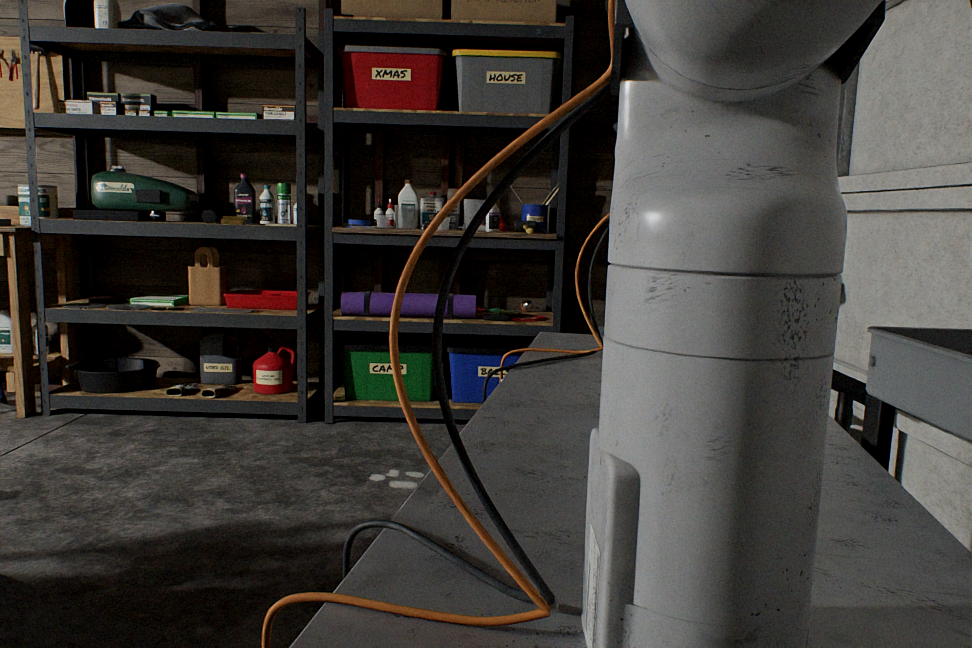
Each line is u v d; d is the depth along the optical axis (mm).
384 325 3548
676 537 296
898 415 1775
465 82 3446
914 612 391
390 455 3169
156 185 3572
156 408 3601
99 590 1987
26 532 2322
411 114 3408
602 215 4012
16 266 3451
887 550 465
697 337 283
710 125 328
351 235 3487
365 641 349
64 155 3970
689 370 286
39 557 2161
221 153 3968
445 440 3403
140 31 3351
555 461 616
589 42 3884
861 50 300
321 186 3884
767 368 282
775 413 285
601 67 3902
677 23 261
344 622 365
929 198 1676
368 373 3638
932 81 1733
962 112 1619
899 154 1863
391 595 392
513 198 4000
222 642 1766
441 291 379
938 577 431
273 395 3706
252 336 4109
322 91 3816
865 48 298
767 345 280
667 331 289
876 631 371
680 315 286
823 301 287
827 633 368
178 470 2910
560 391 866
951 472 1621
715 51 262
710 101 325
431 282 4065
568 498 535
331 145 3425
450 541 459
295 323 3541
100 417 3602
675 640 301
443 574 416
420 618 370
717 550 292
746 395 283
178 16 3554
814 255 280
